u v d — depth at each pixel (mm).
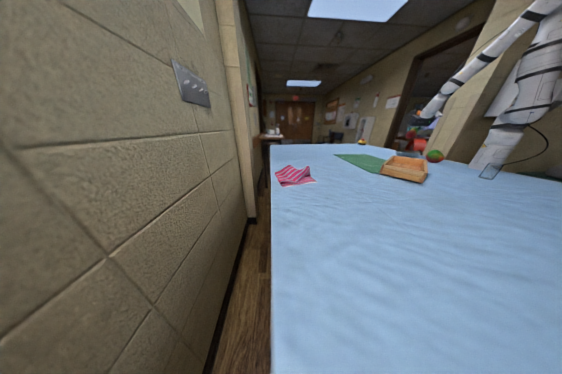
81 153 202
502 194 432
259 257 1040
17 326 149
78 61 201
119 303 245
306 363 122
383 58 2634
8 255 145
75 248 193
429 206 364
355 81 3545
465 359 124
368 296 170
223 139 768
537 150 1284
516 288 180
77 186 197
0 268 141
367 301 165
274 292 174
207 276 555
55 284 175
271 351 606
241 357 590
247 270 946
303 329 142
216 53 701
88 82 212
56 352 175
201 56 552
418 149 3178
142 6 304
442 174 611
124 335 252
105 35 235
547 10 463
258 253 1072
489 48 585
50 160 174
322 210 344
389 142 2597
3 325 142
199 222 507
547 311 157
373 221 305
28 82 160
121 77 258
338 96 4489
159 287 329
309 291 175
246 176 1153
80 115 202
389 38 2052
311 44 2215
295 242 249
